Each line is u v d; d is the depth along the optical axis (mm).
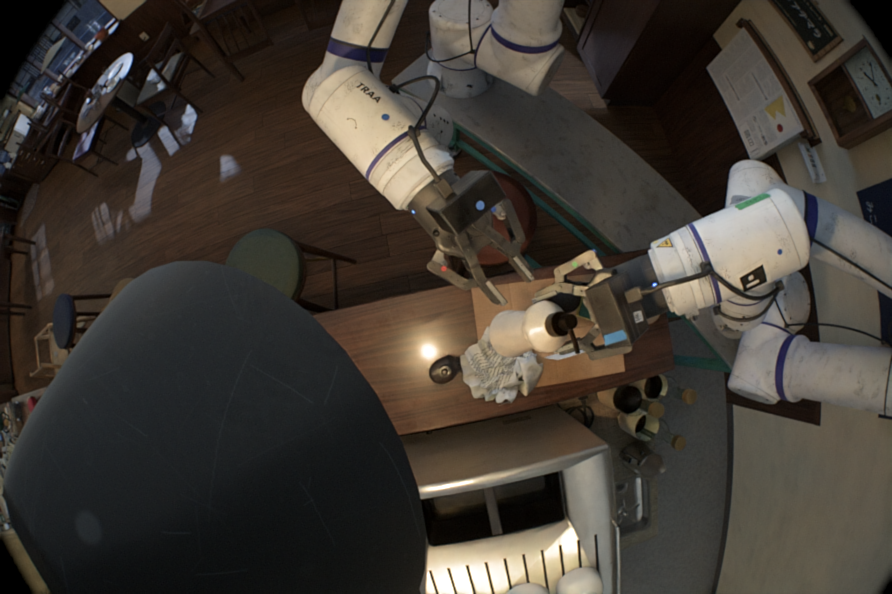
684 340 1837
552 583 545
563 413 818
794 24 510
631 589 1778
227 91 1906
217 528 66
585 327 798
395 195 407
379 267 1854
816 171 818
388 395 798
